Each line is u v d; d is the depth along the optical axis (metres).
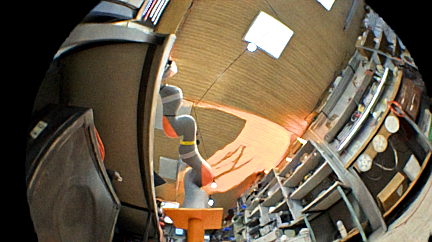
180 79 1.480
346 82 1.377
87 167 0.164
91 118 0.140
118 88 0.280
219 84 1.638
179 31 0.923
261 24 0.966
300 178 2.234
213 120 2.050
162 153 2.355
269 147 2.636
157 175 1.498
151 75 0.294
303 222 1.864
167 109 0.644
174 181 2.997
